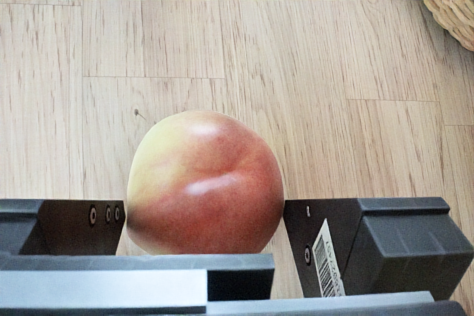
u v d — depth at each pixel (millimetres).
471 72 317
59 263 70
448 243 87
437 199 99
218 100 244
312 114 262
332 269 114
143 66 233
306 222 146
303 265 149
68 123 214
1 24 213
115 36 232
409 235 89
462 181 291
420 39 306
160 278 69
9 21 214
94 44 227
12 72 210
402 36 301
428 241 88
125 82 228
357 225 96
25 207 84
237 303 72
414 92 293
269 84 257
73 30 225
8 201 86
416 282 89
